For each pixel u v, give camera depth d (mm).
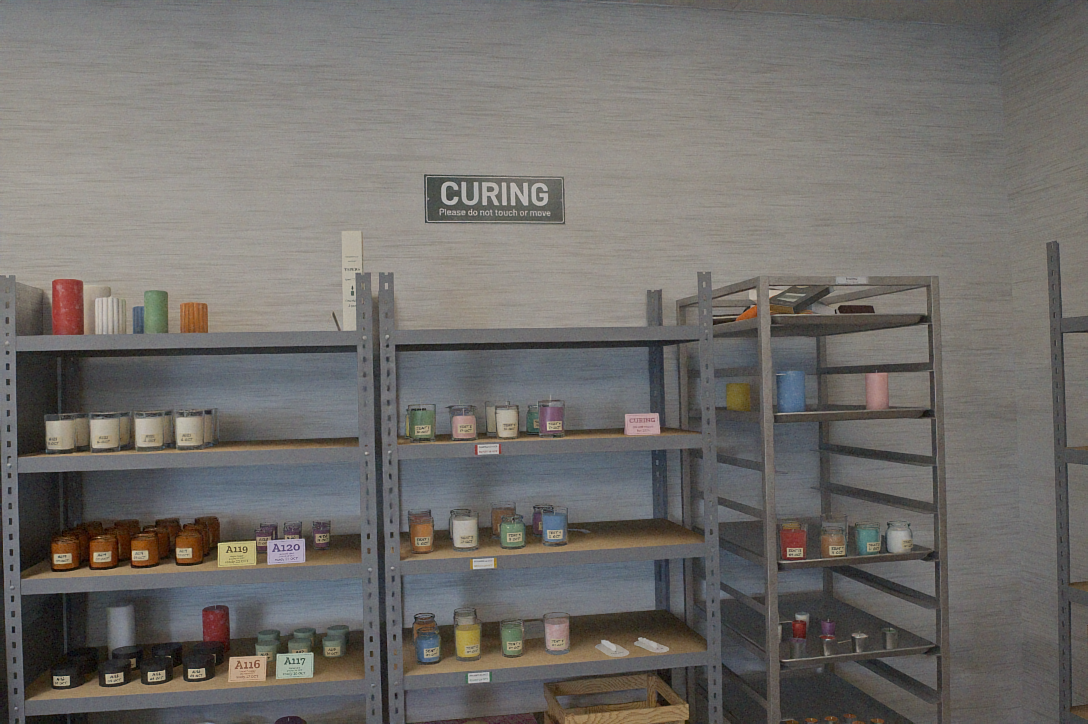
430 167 2881
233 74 2779
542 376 2928
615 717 2489
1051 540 3071
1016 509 3228
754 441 3052
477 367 2891
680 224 3026
